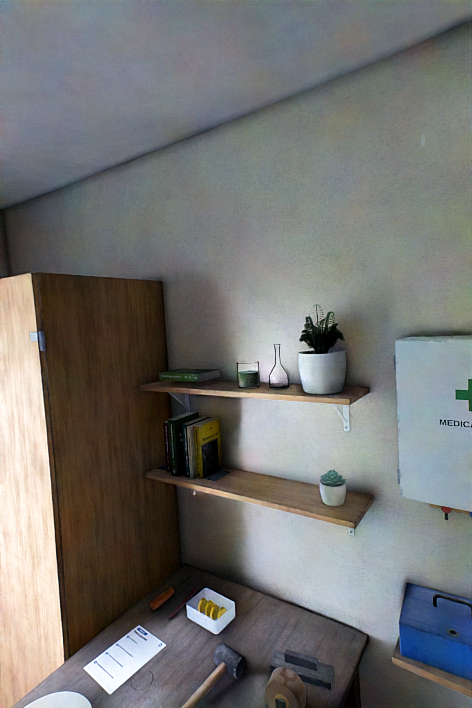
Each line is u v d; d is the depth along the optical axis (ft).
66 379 4.503
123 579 5.165
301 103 4.397
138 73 3.905
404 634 3.587
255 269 4.903
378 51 3.807
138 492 5.370
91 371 4.771
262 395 4.249
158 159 5.598
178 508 6.022
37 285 4.245
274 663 4.060
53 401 4.375
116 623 4.821
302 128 4.415
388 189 3.987
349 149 4.159
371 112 4.013
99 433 4.861
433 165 3.758
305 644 4.355
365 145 4.070
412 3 3.268
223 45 3.584
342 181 4.226
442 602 3.820
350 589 4.612
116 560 5.073
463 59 3.570
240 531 5.411
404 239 3.947
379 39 3.647
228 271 5.126
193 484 4.922
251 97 4.418
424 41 3.719
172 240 5.597
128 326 5.239
